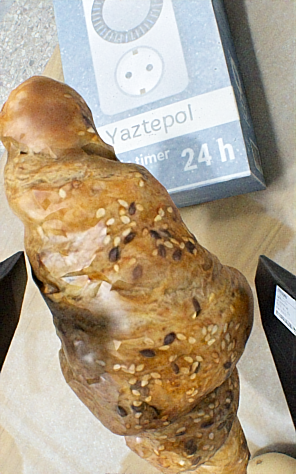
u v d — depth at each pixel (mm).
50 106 107
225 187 198
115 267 105
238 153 176
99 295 106
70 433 287
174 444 123
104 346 105
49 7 1213
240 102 195
